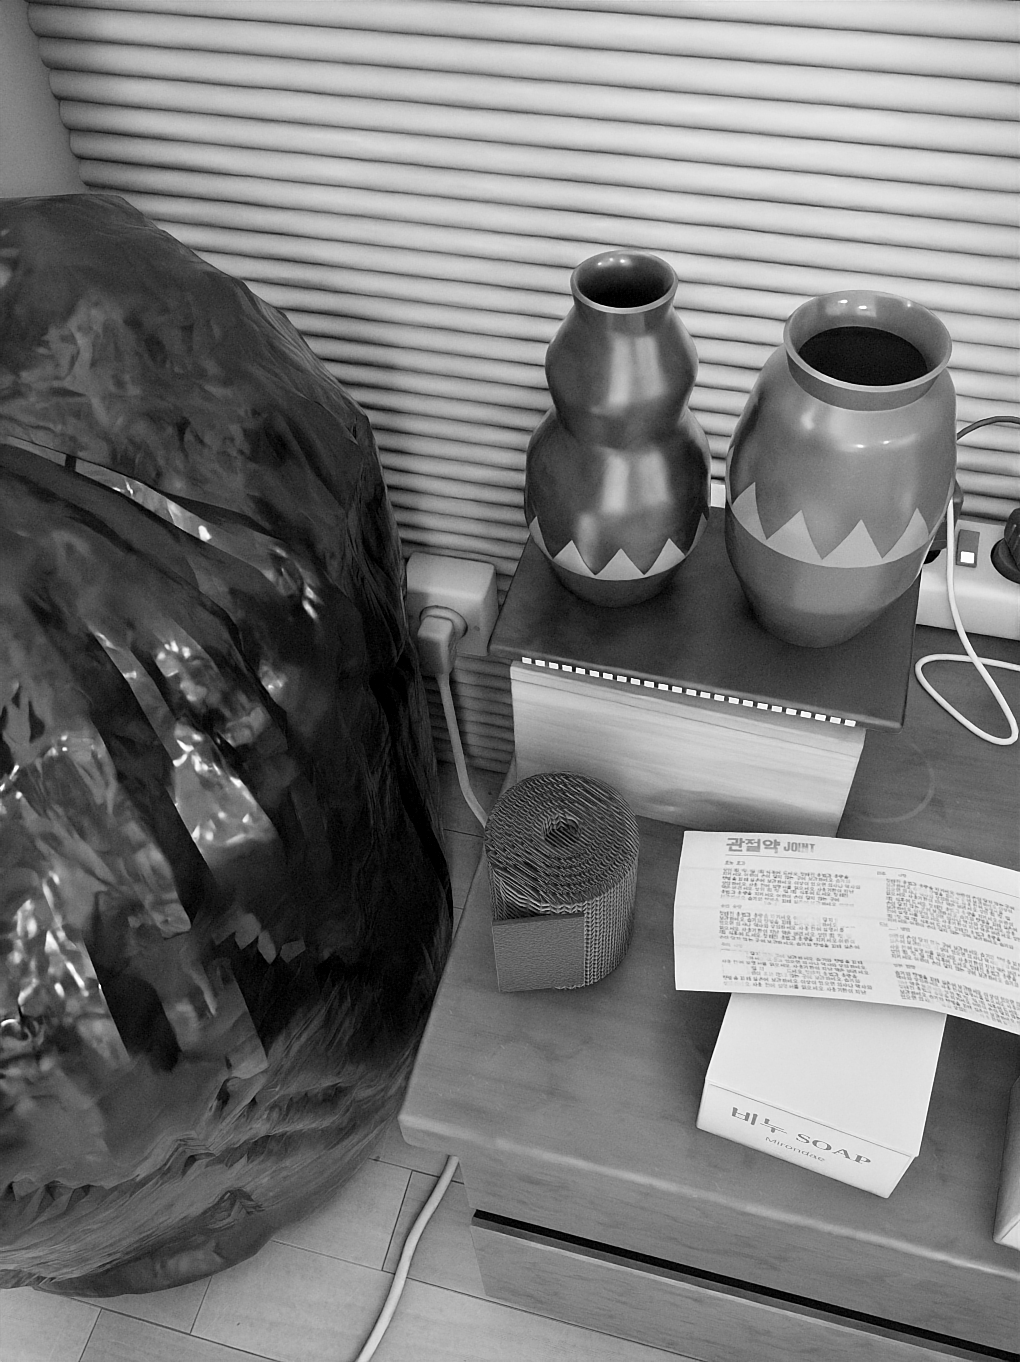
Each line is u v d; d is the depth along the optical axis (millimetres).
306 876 613
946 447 486
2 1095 526
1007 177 635
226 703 548
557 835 560
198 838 545
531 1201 689
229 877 557
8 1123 539
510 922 535
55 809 501
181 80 720
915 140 633
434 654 958
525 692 605
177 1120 604
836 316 497
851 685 561
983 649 716
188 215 785
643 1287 746
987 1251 521
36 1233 612
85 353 563
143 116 741
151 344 580
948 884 568
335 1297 919
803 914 552
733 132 660
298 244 783
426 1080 576
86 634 510
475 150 702
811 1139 516
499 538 940
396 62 673
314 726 595
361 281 791
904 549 505
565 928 542
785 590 530
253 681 556
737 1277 699
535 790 561
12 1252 620
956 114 620
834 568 509
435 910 842
